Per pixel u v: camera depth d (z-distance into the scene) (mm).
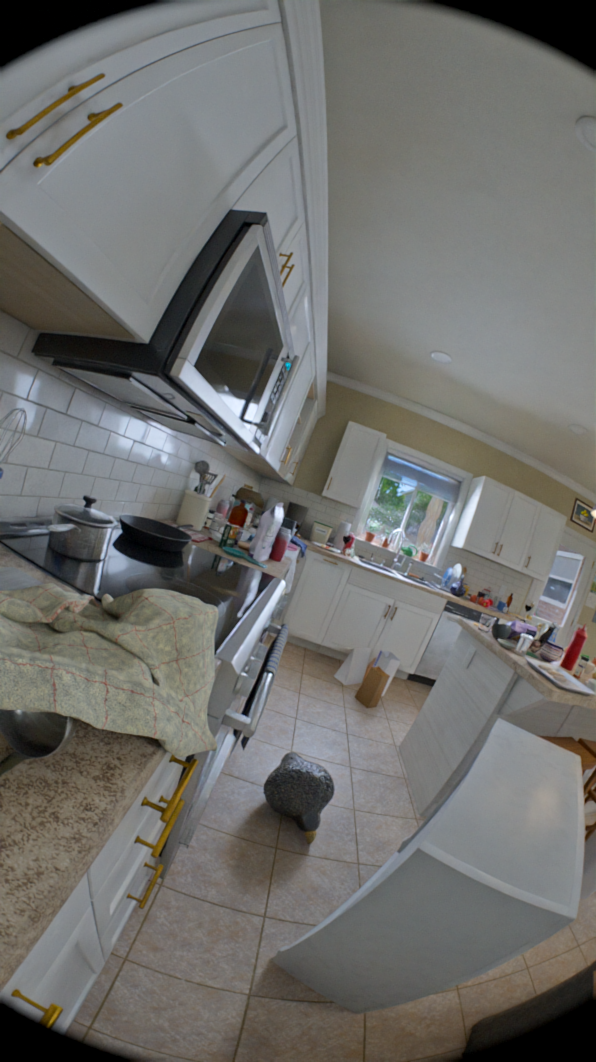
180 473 1612
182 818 568
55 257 242
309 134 464
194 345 514
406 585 2905
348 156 796
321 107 364
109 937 239
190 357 520
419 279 1521
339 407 3479
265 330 837
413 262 1396
